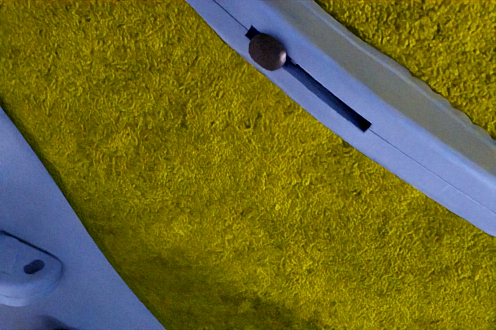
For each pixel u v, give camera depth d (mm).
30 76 241
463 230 227
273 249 261
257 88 216
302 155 228
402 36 190
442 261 238
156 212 266
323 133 219
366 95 165
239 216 255
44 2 220
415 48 191
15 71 242
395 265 246
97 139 251
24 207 297
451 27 184
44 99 246
